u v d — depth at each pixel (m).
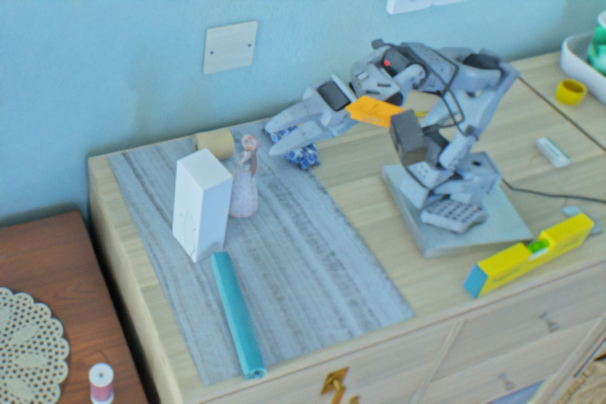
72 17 0.891
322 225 0.917
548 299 0.916
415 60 0.702
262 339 0.784
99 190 0.970
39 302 0.942
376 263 0.869
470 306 0.829
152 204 0.944
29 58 0.908
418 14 1.099
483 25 1.170
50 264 0.993
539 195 0.963
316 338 0.785
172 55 0.985
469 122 0.799
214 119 1.094
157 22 0.940
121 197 0.955
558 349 1.073
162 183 0.975
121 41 0.940
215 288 0.838
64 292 0.956
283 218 0.926
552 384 1.186
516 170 1.002
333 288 0.839
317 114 0.680
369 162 1.013
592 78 1.125
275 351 0.772
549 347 1.050
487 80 0.744
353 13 1.050
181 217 0.862
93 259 1.001
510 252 0.828
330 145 1.041
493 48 1.219
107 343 0.895
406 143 0.631
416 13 1.096
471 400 1.081
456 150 0.809
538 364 1.086
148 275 0.854
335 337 0.786
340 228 0.913
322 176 0.990
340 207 0.944
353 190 0.969
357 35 1.083
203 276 0.852
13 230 1.041
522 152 1.032
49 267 0.989
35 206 1.083
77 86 0.963
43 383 0.850
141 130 1.056
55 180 1.062
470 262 0.871
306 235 0.904
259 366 0.731
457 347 0.909
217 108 1.080
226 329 0.794
